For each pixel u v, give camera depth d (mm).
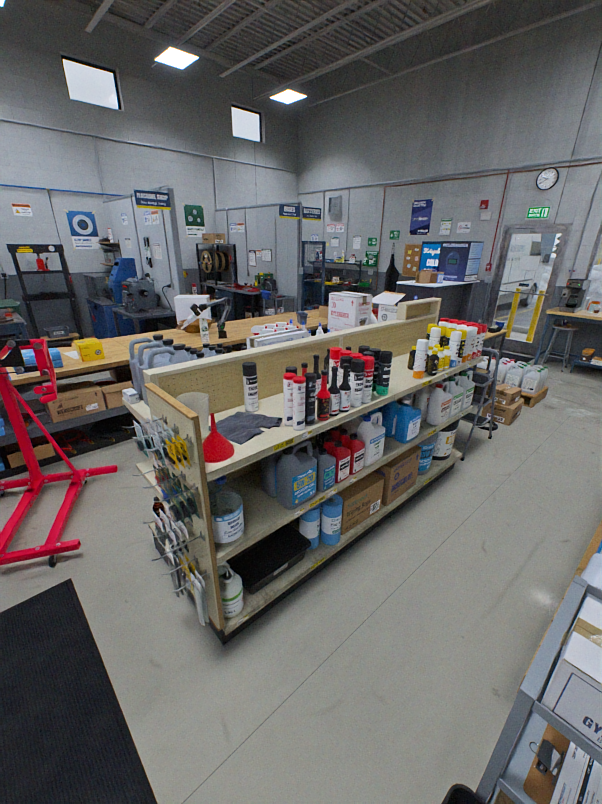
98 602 1929
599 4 4653
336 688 1573
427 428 2509
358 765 1342
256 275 7141
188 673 1619
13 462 2899
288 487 1659
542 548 2323
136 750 1370
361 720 1469
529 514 2616
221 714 1480
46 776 1295
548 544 2355
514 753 989
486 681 1608
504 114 5750
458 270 3294
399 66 6716
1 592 1974
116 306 5866
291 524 2246
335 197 8425
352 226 8411
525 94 5495
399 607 1929
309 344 2016
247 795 1265
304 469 1677
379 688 1576
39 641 1729
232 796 1262
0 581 2037
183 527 1439
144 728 1434
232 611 1663
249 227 7350
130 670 1626
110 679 1592
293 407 1554
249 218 7274
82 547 2271
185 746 1385
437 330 2437
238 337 4004
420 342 2126
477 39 5748
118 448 3356
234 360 1711
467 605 1946
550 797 909
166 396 1329
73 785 1275
